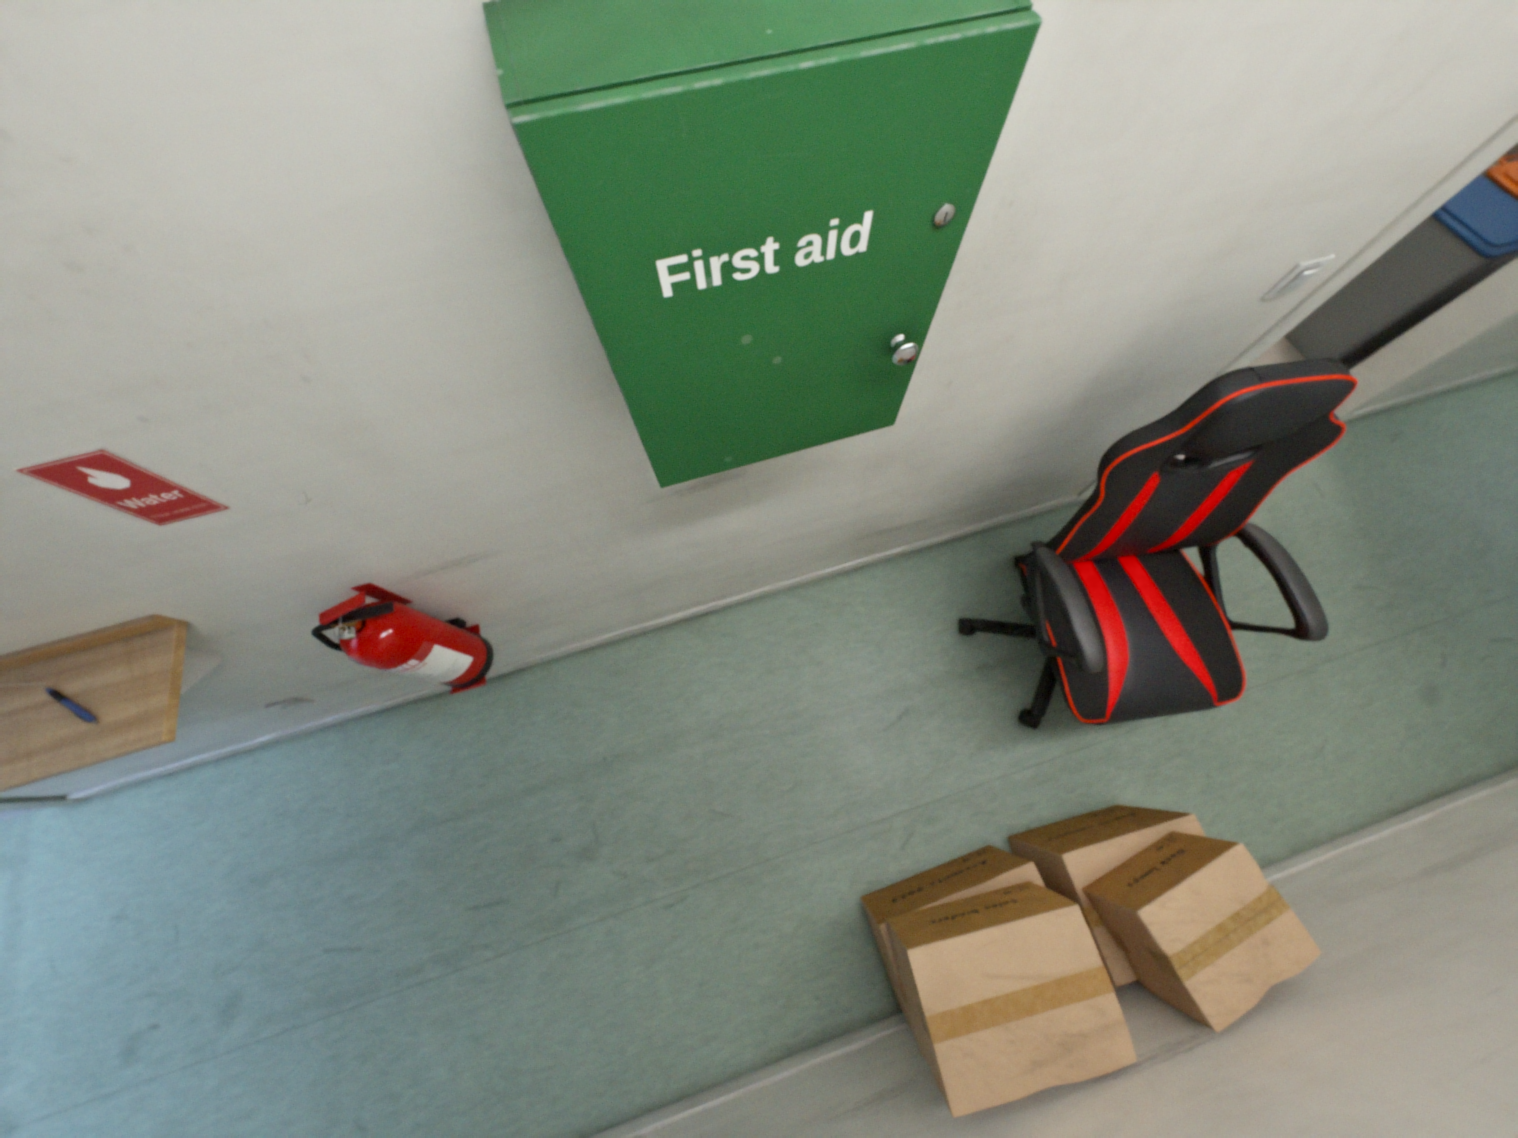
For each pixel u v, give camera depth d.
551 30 0.377
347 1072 1.470
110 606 0.900
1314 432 1.120
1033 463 1.618
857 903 1.611
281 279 0.522
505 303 0.617
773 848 1.670
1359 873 1.459
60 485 0.654
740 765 1.765
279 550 0.901
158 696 0.935
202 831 1.704
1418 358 1.904
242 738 1.703
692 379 0.606
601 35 0.374
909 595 1.988
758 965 1.554
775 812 1.710
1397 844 1.539
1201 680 1.420
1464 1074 0.830
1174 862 1.237
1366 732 1.786
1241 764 1.751
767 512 1.357
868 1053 1.389
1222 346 1.285
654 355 0.555
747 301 0.528
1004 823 1.691
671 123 0.367
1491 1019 0.906
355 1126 1.426
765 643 1.923
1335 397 0.998
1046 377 1.161
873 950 1.566
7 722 0.920
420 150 0.463
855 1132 1.130
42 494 0.661
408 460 0.801
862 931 1.584
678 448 0.720
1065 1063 1.048
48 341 0.510
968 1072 1.044
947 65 0.387
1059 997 1.088
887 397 0.762
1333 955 1.181
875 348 0.654
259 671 1.300
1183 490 1.258
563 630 1.698
